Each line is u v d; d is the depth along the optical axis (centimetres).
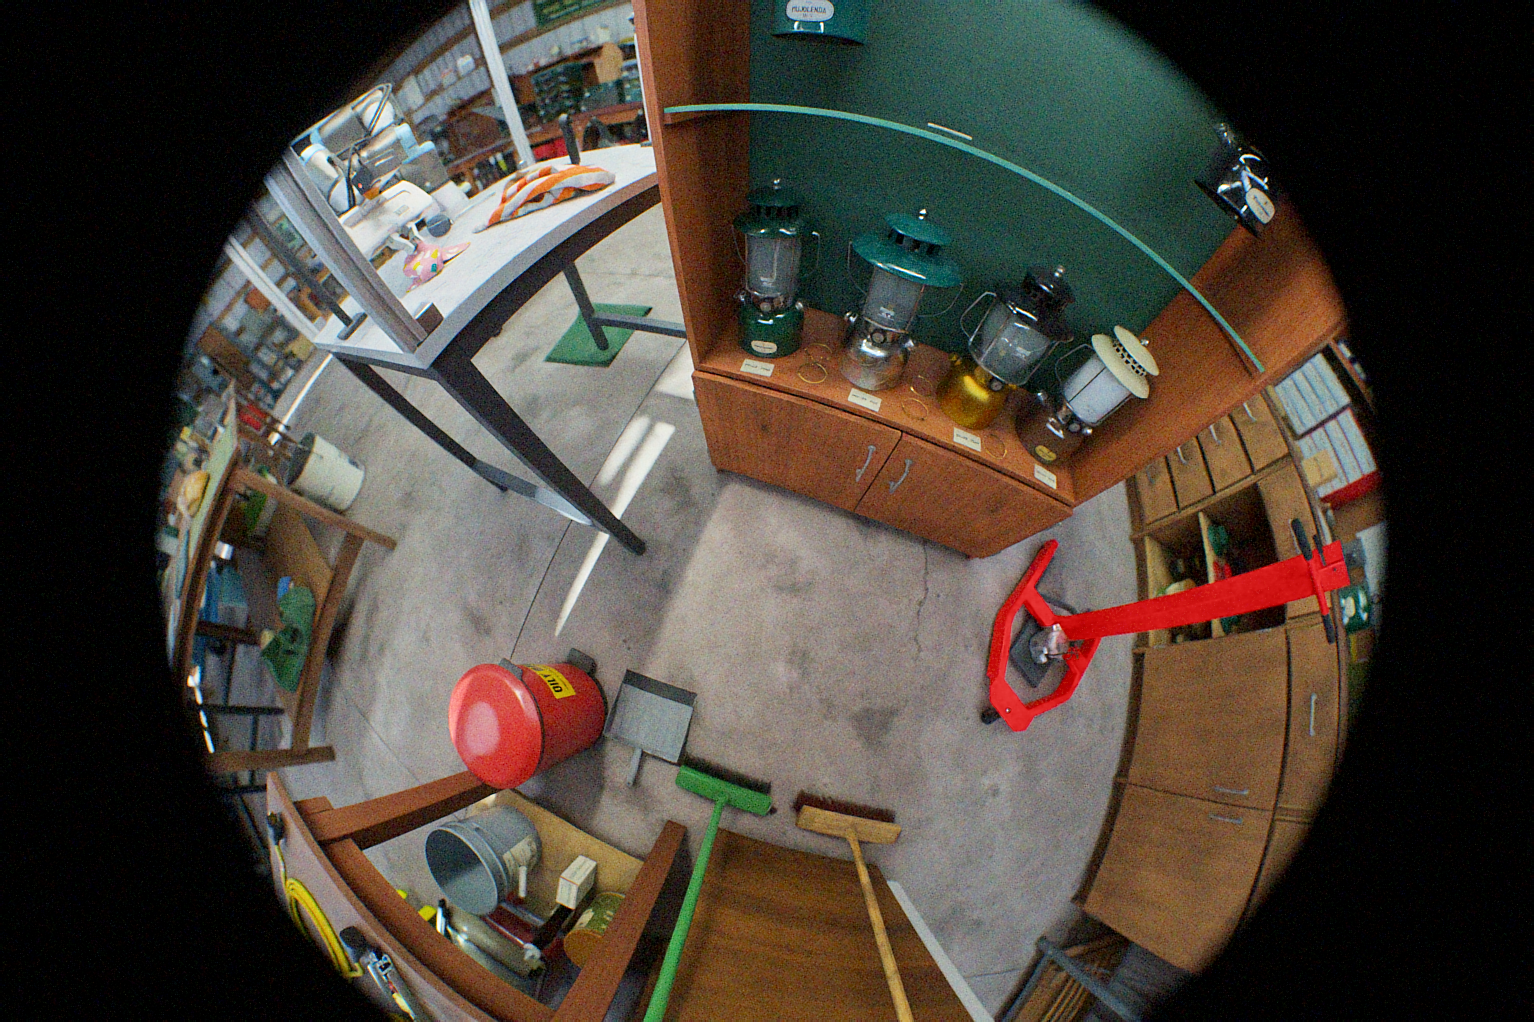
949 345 72.6
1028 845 72.7
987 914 63.0
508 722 52.7
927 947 39.3
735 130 36.4
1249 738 30.9
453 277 27.6
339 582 74.9
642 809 79.0
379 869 46.9
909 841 76.9
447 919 30.6
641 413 126.7
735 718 90.9
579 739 71.2
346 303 32.4
